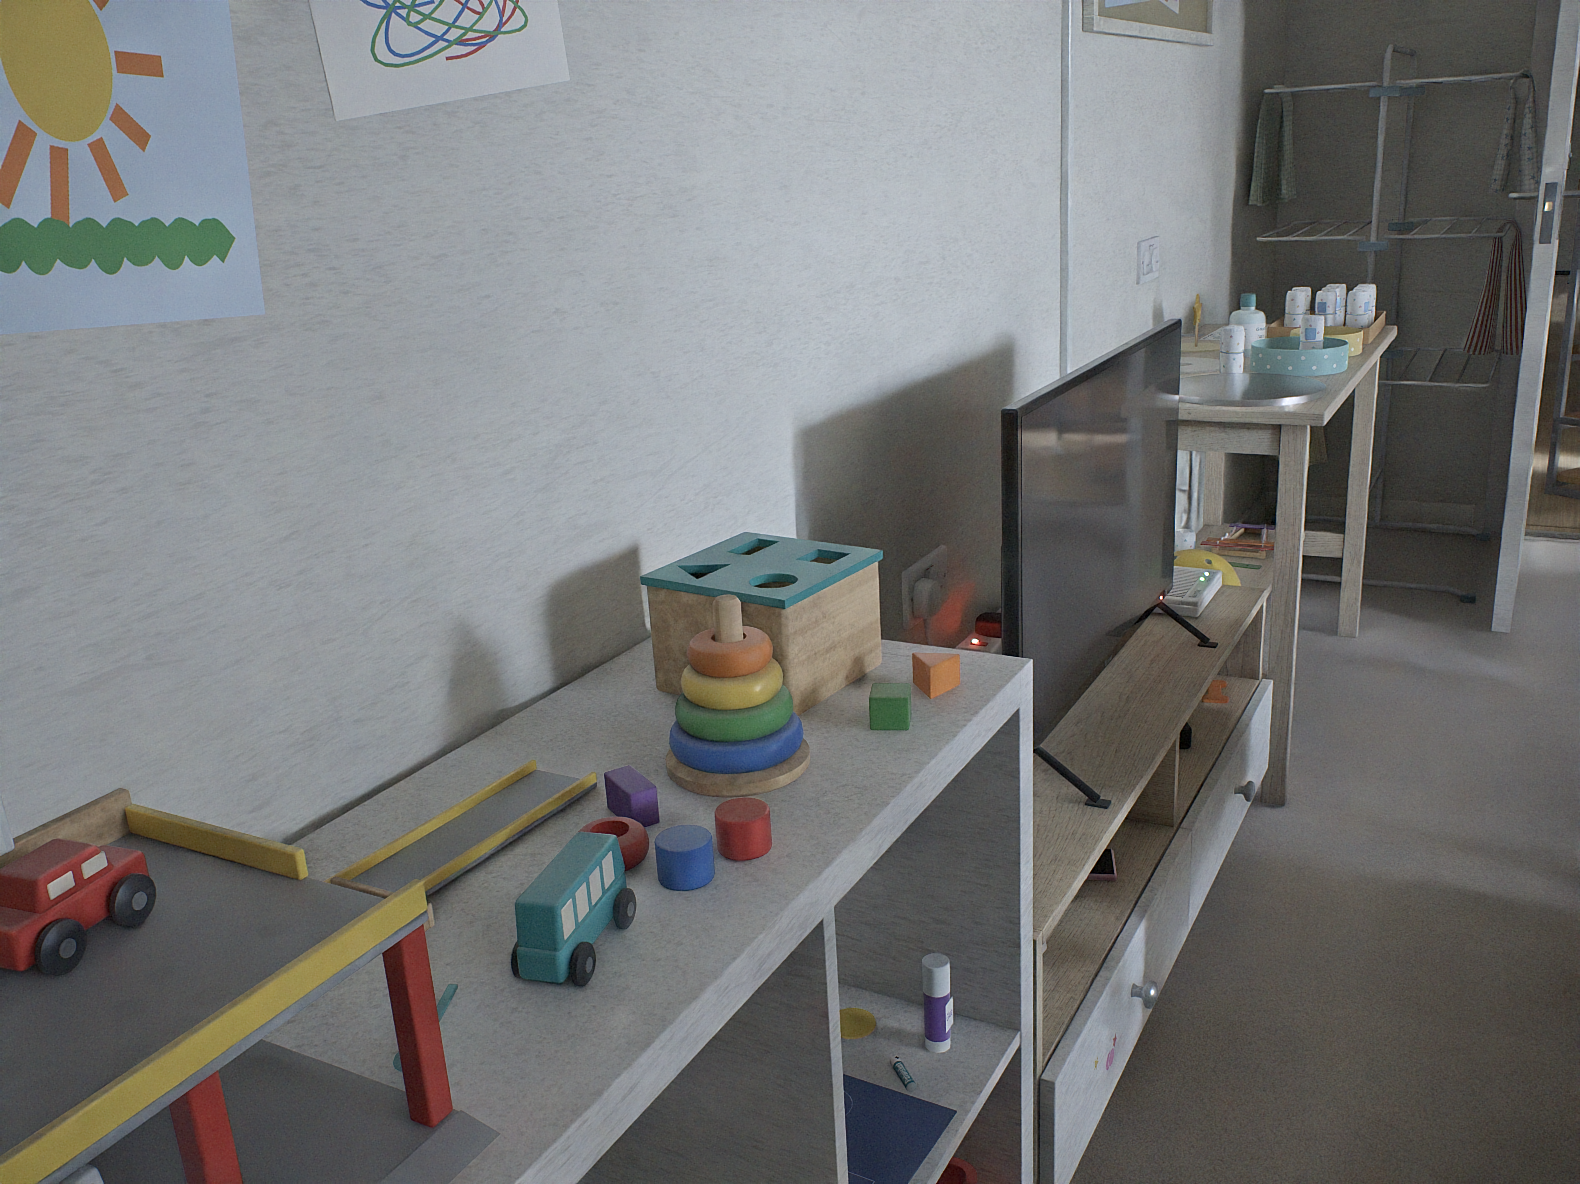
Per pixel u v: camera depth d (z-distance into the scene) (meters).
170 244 0.877
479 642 1.178
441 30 1.064
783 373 1.592
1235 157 3.549
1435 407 4.078
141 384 0.871
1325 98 3.972
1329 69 3.944
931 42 1.853
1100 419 1.760
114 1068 0.556
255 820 0.986
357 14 0.990
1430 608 3.542
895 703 1.114
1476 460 4.069
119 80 0.835
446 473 1.121
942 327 1.987
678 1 1.335
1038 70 2.222
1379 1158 1.702
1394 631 3.402
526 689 1.240
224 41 0.896
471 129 1.105
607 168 1.265
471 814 1.008
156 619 0.898
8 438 0.799
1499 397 3.977
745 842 0.928
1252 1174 1.688
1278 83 3.938
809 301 1.629
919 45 1.821
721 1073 1.019
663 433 1.389
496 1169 0.662
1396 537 4.140
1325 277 4.115
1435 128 3.863
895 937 1.388
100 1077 0.551
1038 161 2.266
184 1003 0.597
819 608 1.163
